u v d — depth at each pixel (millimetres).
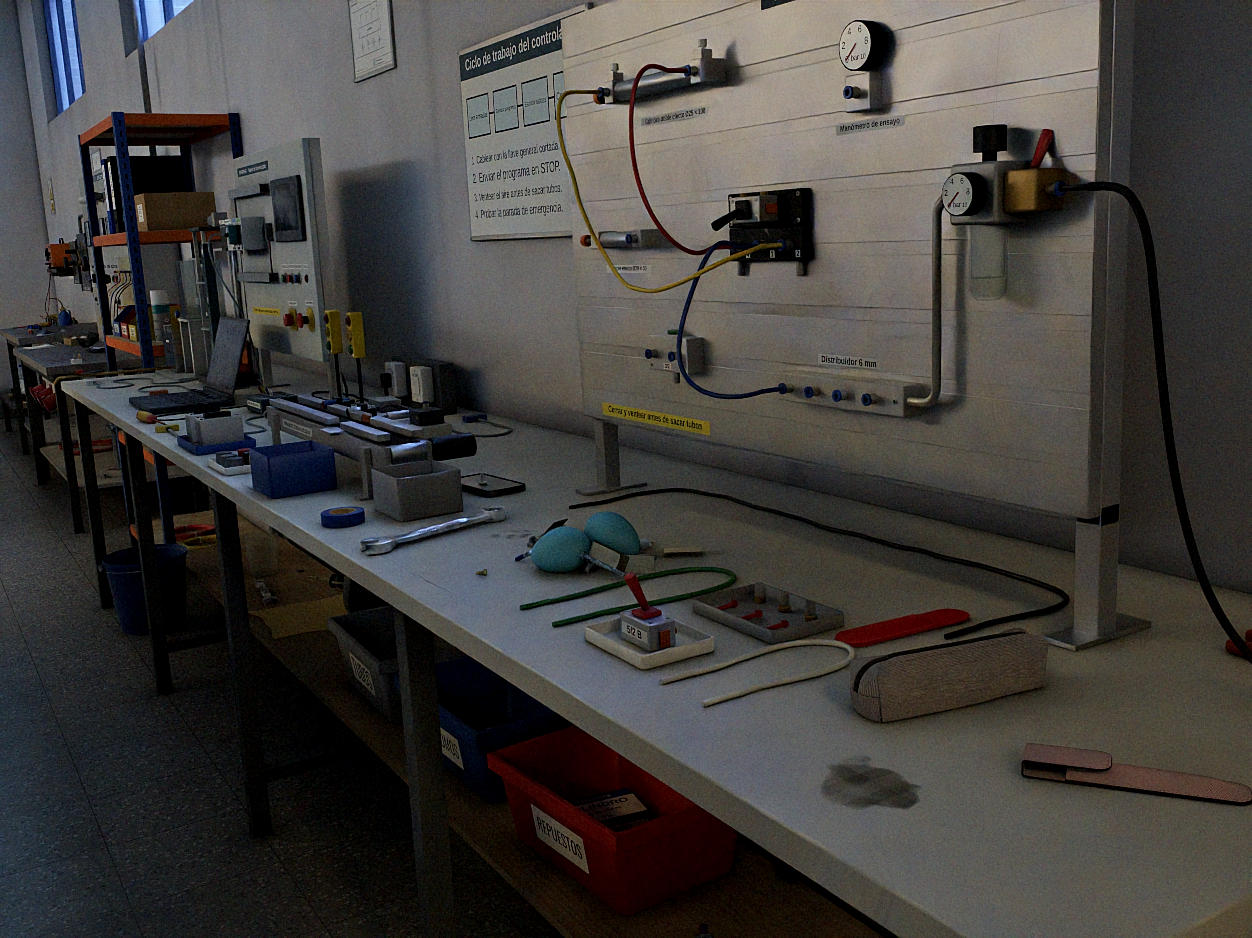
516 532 1778
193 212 4590
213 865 2548
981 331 1255
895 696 1039
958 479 1313
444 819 1683
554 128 2501
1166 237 1367
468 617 1388
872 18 1325
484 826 2310
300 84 3904
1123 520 1468
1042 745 950
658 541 1686
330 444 2237
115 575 4069
